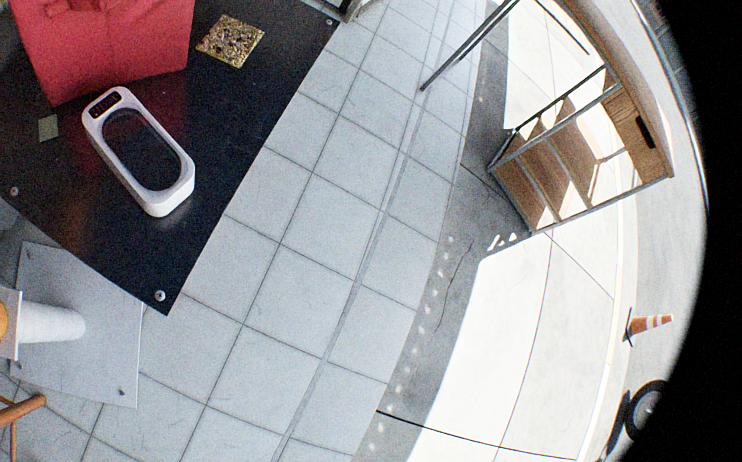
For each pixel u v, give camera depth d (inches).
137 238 20.76
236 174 23.80
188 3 18.89
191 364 45.29
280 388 47.48
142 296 19.82
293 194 57.19
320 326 51.94
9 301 20.96
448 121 72.34
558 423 58.19
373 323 54.25
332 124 63.32
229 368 46.55
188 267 21.14
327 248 56.01
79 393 38.71
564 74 102.91
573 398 61.49
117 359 42.08
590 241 78.43
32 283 41.25
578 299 70.42
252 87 26.21
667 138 39.14
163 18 19.19
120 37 18.90
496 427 54.01
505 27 97.15
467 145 71.94
